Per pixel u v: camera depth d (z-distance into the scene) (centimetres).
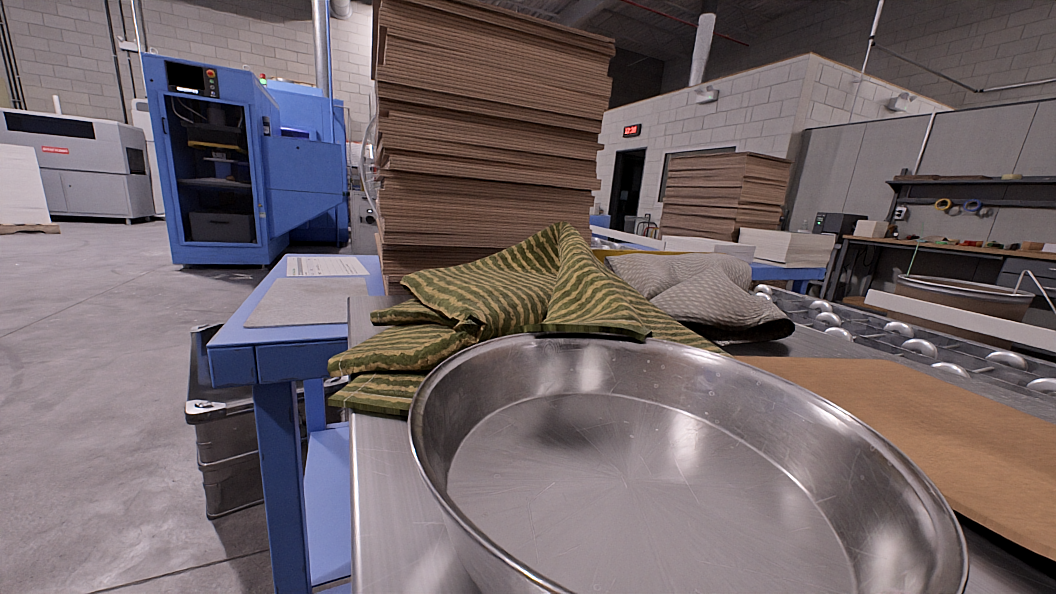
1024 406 25.8
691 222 183.8
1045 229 321.3
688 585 10.0
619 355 19.9
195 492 122.0
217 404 107.8
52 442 138.4
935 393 24.9
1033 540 12.6
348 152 777.8
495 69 47.4
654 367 19.5
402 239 48.3
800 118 476.7
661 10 905.5
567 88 51.2
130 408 161.8
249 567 99.9
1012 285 293.1
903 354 66.0
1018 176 323.3
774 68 493.5
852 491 12.2
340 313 51.1
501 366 17.8
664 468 14.6
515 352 18.4
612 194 807.2
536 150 52.0
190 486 124.1
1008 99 587.6
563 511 12.1
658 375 19.4
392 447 16.3
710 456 15.5
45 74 700.2
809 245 151.3
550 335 19.5
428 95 45.4
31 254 410.0
